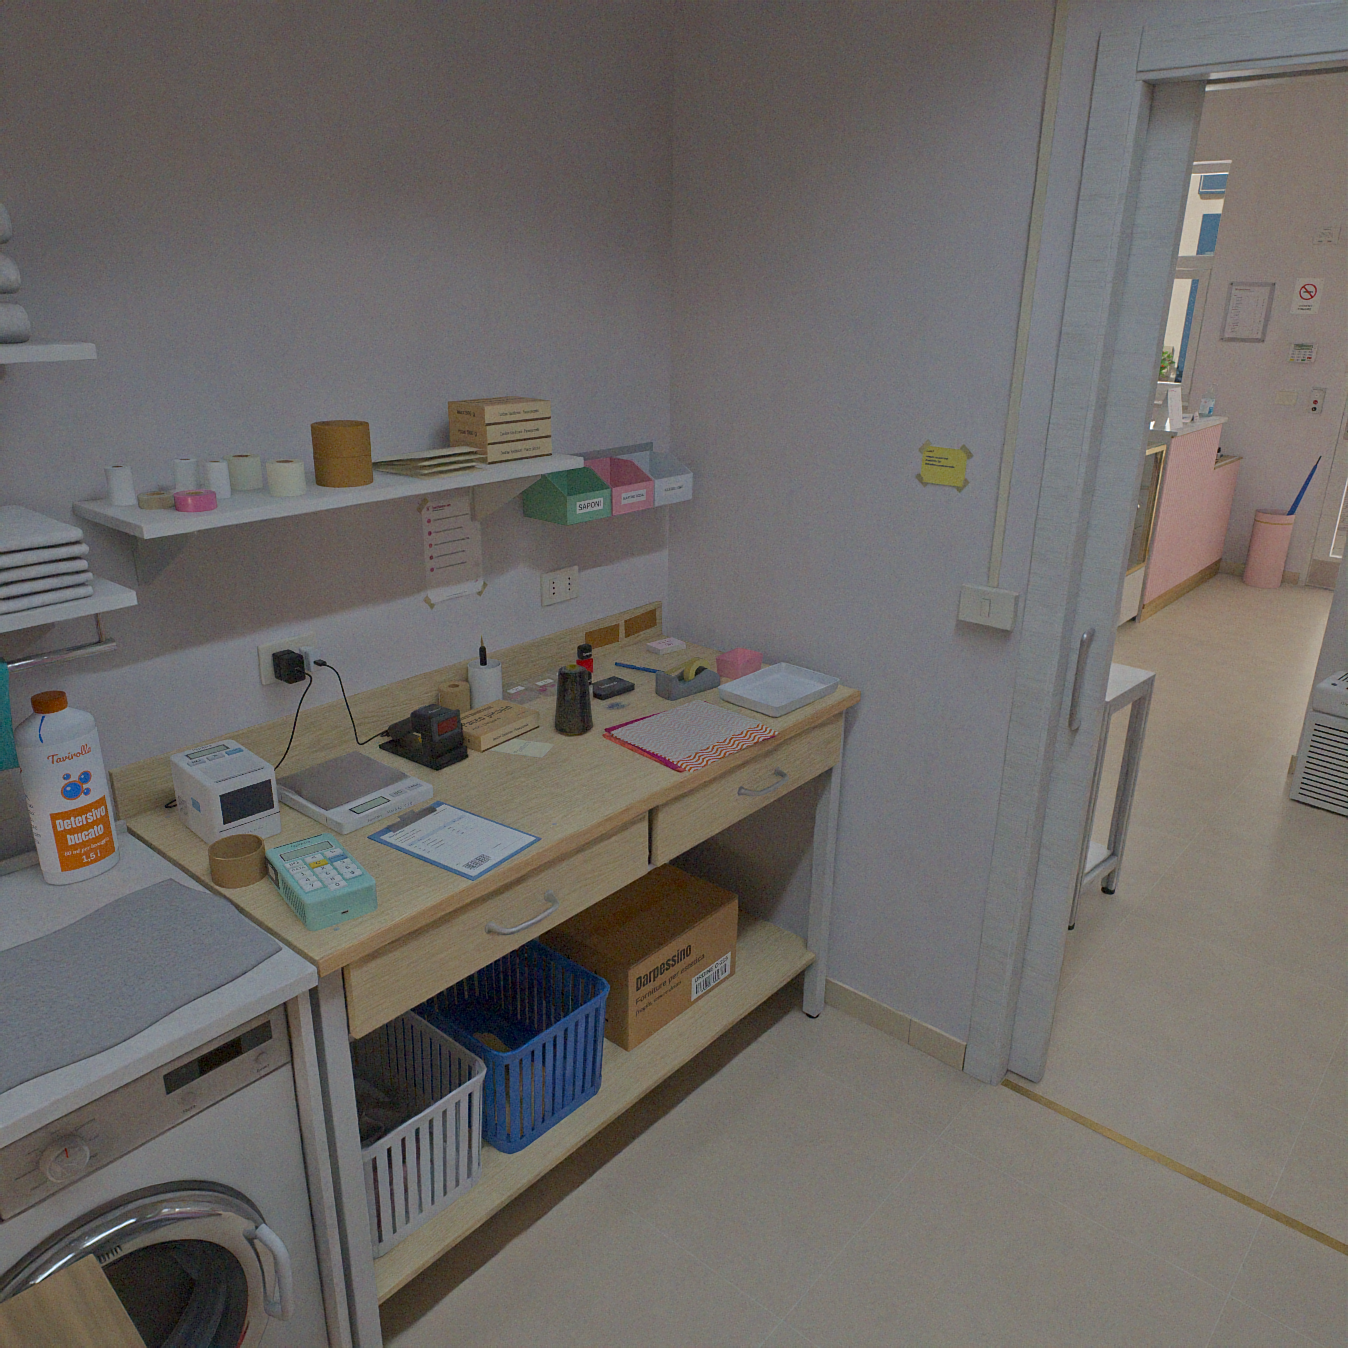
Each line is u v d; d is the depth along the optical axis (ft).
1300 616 20.357
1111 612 7.056
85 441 5.491
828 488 7.996
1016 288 6.728
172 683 6.144
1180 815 12.679
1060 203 6.432
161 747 6.185
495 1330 6.385
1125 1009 9.281
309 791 6.211
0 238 4.352
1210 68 5.744
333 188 6.172
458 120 6.681
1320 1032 9.028
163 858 5.667
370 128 6.256
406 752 6.821
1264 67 5.592
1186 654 18.186
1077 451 6.700
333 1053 5.156
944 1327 6.441
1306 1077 8.513
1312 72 5.776
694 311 8.380
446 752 6.761
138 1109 4.501
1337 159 20.242
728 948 8.428
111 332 5.462
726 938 8.369
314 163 6.053
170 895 5.298
